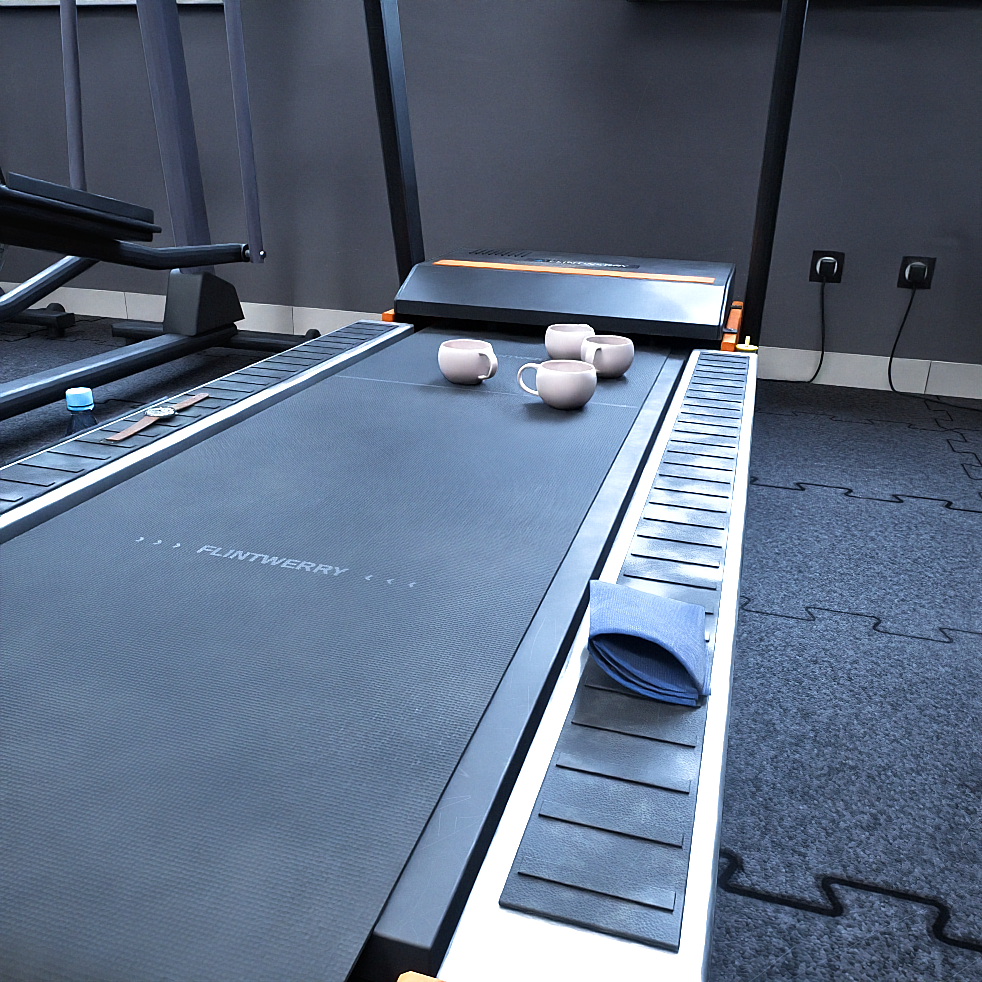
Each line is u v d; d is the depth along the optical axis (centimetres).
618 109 226.8
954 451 184.9
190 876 47.3
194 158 215.3
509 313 178.4
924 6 201.2
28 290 192.2
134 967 42.1
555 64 227.3
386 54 173.6
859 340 229.5
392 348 167.2
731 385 141.5
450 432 120.3
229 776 54.7
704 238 231.6
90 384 189.1
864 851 78.4
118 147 270.2
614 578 78.5
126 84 262.4
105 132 269.7
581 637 69.0
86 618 71.9
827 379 234.3
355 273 262.5
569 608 76.7
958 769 89.2
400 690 63.8
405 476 104.1
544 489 101.5
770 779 87.0
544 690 66.2
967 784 87.1
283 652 68.0
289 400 132.5
